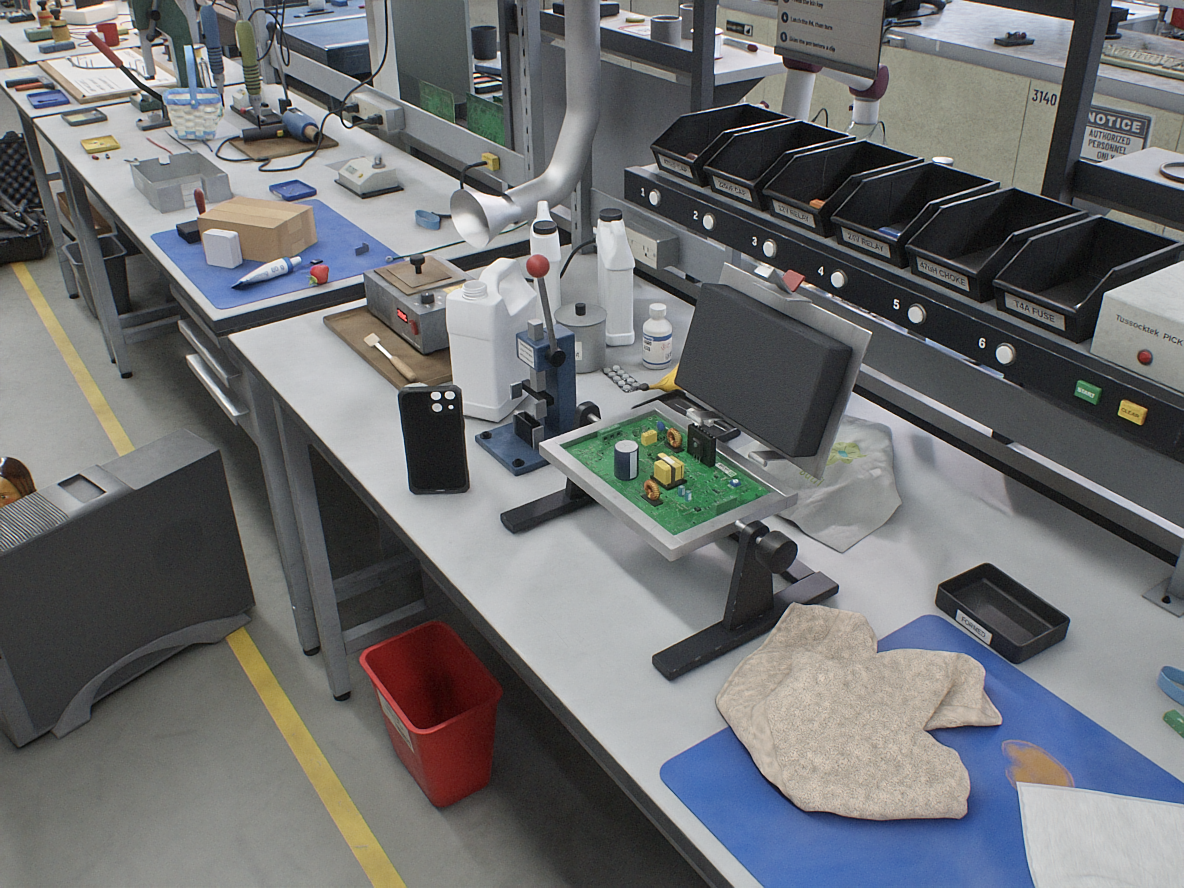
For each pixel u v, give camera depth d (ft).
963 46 12.369
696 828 3.372
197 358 8.078
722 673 3.957
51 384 12.138
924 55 12.753
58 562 7.219
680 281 7.083
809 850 3.288
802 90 6.163
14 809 7.067
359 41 12.415
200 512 8.016
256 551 9.462
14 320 13.618
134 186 8.822
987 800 3.437
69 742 7.574
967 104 12.473
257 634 8.540
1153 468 4.368
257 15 11.346
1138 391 3.426
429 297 6.052
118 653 7.845
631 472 4.241
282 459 7.422
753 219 4.760
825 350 3.993
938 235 4.241
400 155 9.421
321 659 8.293
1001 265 3.986
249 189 8.699
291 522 7.686
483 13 26.746
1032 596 4.172
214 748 7.528
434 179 8.841
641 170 5.364
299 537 7.785
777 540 3.795
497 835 6.892
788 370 4.137
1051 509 4.807
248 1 11.662
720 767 3.572
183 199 8.284
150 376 12.270
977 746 3.631
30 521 7.116
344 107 9.510
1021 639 4.069
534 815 7.025
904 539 4.633
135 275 14.806
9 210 15.396
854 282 4.326
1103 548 4.560
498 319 5.213
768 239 4.672
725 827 3.366
